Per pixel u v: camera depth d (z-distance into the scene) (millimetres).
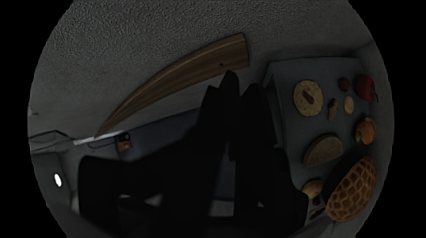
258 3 70
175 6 68
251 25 119
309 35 112
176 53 171
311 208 193
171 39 128
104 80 147
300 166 216
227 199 1304
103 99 223
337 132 156
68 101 105
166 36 118
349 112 122
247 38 157
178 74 231
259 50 204
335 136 160
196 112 1321
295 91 196
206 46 165
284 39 150
